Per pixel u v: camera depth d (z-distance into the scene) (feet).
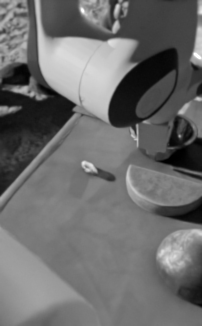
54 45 1.442
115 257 1.802
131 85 1.316
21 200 2.072
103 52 1.356
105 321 1.557
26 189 2.137
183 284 1.557
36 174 2.235
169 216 1.996
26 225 1.946
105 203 2.068
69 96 1.505
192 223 1.957
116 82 1.316
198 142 2.496
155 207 1.965
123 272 1.738
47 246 1.850
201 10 4.434
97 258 1.798
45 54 1.471
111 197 2.102
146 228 1.937
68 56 1.414
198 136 2.528
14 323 0.196
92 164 2.320
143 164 2.323
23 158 5.174
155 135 1.940
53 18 1.411
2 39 8.405
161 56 1.368
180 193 1.991
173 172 2.263
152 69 1.341
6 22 9.210
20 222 1.959
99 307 1.605
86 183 2.184
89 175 2.239
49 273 0.274
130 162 2.339
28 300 0.216
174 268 1.580
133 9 1.352
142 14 1.336
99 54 1.357
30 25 1.466
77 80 1.407
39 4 1.361
